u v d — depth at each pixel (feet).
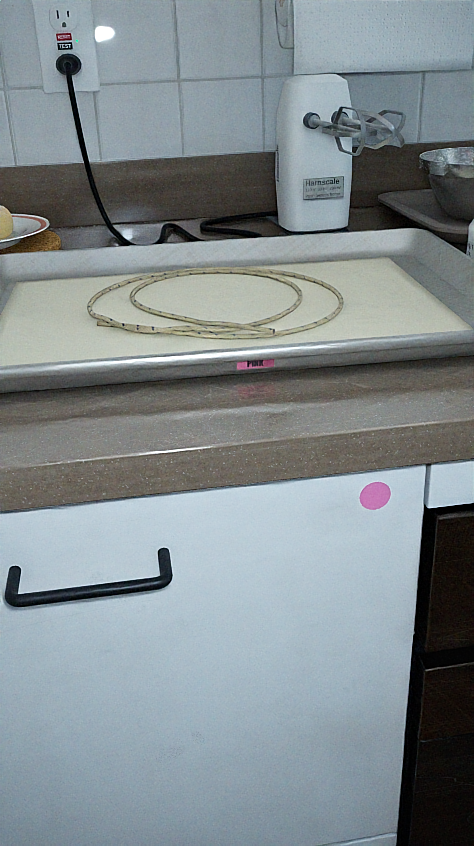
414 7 2.905
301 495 1.693
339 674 1.935
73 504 1.614
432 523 1.781
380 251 2.757
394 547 1.793
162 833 2.080
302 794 2.101
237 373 1.814
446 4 2.928
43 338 2.081
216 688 1.891
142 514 1.650
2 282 2.576
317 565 1.780
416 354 1.836
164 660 1.828
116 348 1.993
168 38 3.191
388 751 2.083
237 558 1.737
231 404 1.679
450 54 3.011
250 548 1.731
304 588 1.803
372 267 2.601
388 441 1.572
